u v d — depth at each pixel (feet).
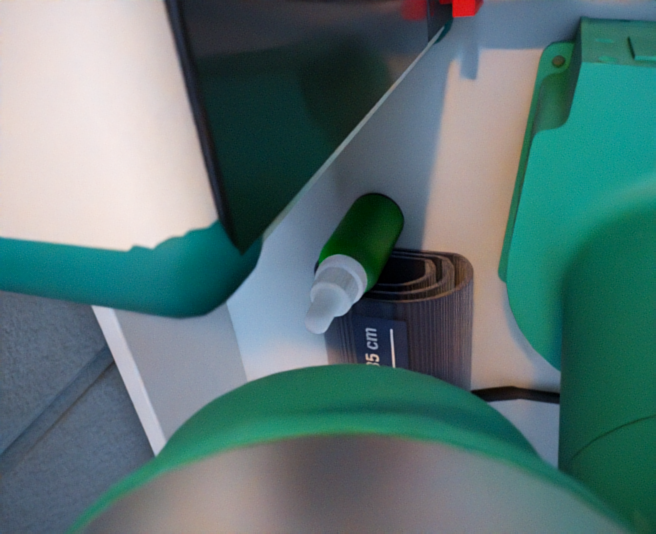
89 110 0.229
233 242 0.280
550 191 0.667
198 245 0.266
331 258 0.882
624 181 0.630
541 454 1.244
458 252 1.044
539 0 0.781
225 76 0.257
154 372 1.113
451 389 0.317
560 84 0.757
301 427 0.171
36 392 0.956
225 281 0.283
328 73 0.373
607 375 0.465
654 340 0.454
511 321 1.084
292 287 1.248
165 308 0.281
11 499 0.934
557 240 0.695
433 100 0.909
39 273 0.296
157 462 0.179
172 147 0.244
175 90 0.236
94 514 0.175
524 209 0.691
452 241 1.036
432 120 0.927
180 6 0.223
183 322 1.190
